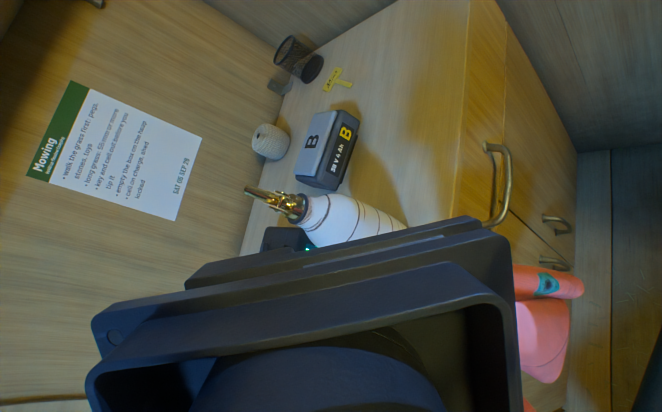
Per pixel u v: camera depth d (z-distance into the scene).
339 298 0.066
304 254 0.091
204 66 0.764
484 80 0.492
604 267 0.881
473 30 0.480
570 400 0.841
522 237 0.574
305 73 0.828
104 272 0.610
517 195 0.563
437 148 0.436
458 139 0.414
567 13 0.571
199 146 0.753
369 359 0.053
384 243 0.088
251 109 0.845
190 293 0.076
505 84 0.558
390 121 0.526
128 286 0.638
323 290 0.072
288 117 0.823
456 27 0.476
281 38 0.850
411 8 0.580
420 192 0.435
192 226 0.735
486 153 0.477
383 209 0.477
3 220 0.511
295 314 0.062
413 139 0.475
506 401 0.058
